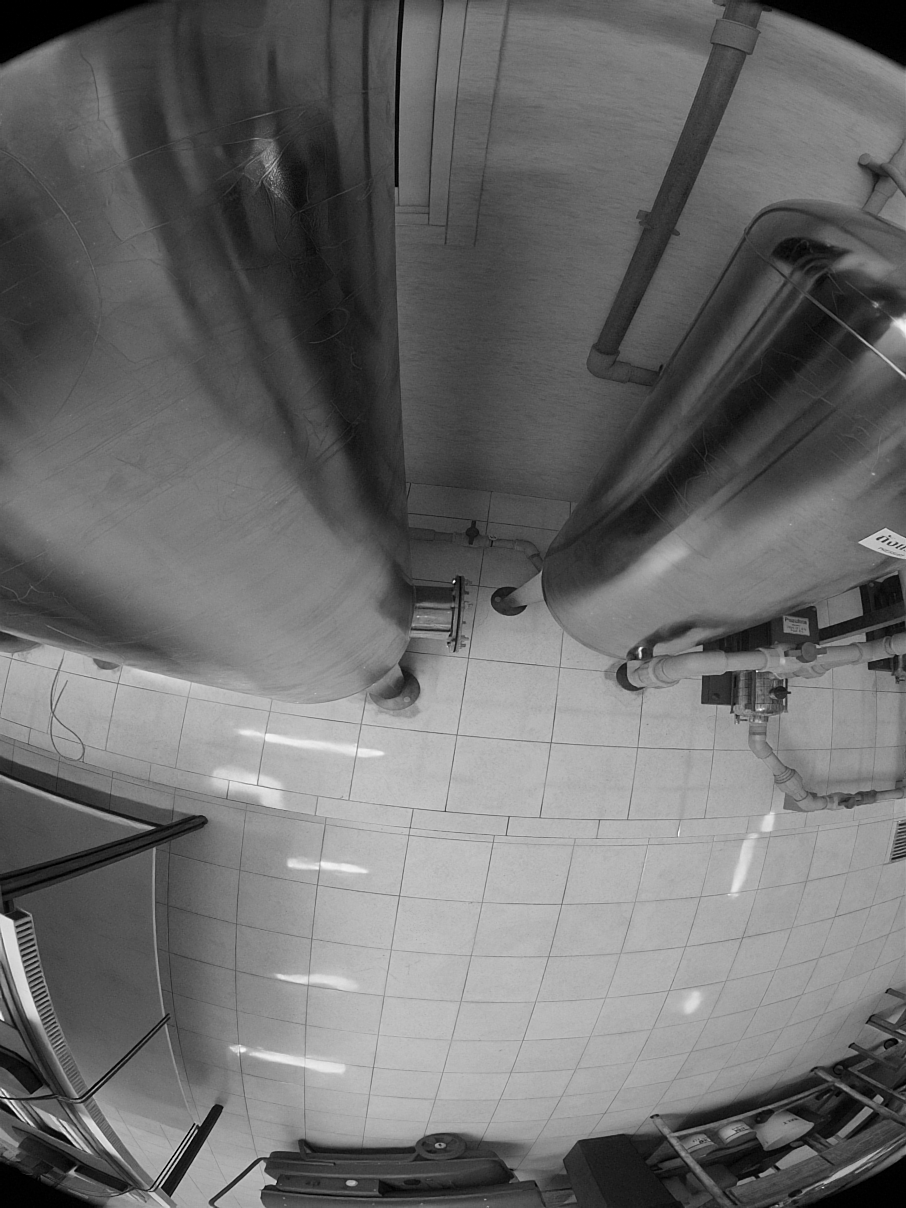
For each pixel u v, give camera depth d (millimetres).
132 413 110
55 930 734
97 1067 531
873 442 222
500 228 461
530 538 1218
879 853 1095
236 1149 521
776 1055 788
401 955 994
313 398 171
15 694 1008
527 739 1060
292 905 1027
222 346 113
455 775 1028
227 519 188
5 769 1065
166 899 997
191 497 161
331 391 178
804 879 1077
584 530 668
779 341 231
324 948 988
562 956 1006
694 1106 702
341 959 979
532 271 539
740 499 361
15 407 79
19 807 843
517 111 245
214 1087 714
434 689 1087
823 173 213
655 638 711
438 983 966
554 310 616
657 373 667
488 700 1085
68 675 1040
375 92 60
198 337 104
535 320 645
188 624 254
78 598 174
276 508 210
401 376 826
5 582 138
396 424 290
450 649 798
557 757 1049
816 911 1033
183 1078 712
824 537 325
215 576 221
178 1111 495
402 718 1063
